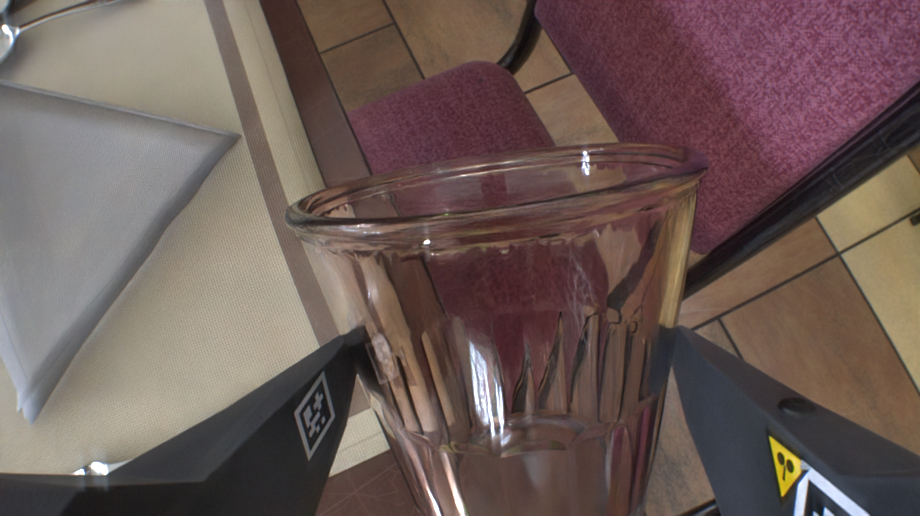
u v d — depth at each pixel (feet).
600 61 1.737
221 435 0.275
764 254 3.495
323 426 0.354
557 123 3.777
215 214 0.965
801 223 1.379
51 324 0.825
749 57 1.243
